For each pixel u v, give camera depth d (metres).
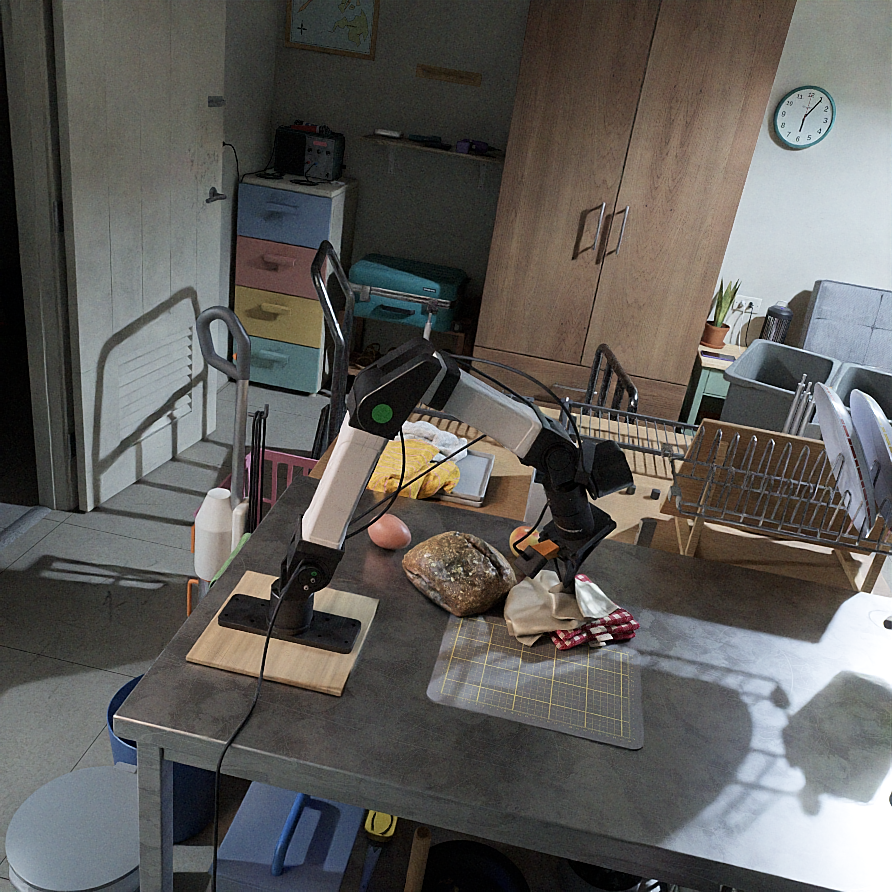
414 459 1.749
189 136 2.866
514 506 1.754
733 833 1.008
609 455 1.161
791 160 3.684
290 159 3.824
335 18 3.757
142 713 1.047
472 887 1.607
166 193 2.824
